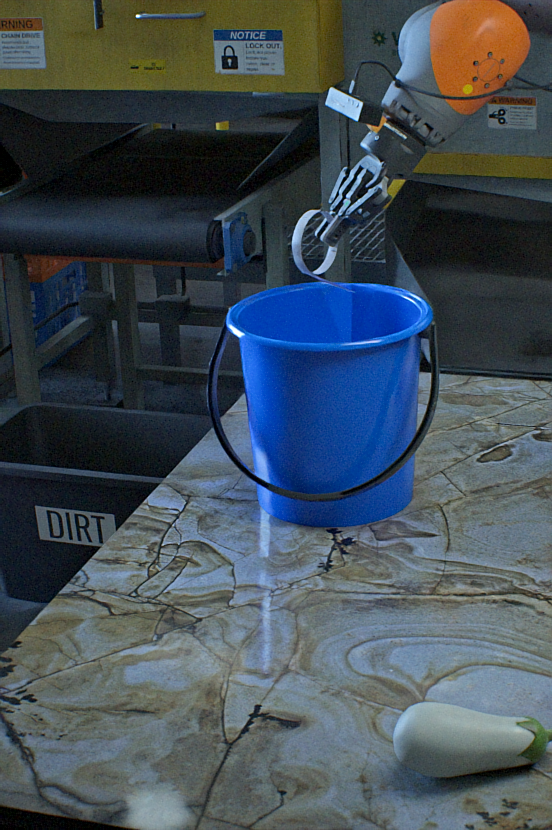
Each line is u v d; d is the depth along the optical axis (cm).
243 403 266.7
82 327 497.7
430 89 208.7
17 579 400.7
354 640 194.4
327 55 360.5
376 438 218.8
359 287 234.8
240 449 249.3
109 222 381.7
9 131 415.1
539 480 233.7
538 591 203.2
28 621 393.3
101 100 396.0
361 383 214.7
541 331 374.0
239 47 361.1
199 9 360.9
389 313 232.0
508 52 208.0
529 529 219.4
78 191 409.5
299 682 186.2
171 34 365.2
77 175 427.3
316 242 524.9
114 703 183.7
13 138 414.7
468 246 403.0
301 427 217.7
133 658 192.9
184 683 187.1
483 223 409.6
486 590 204.2
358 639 194.6
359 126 377.2
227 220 371.4
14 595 403.3
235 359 556.2
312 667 189.1
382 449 220.0
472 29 206.1
